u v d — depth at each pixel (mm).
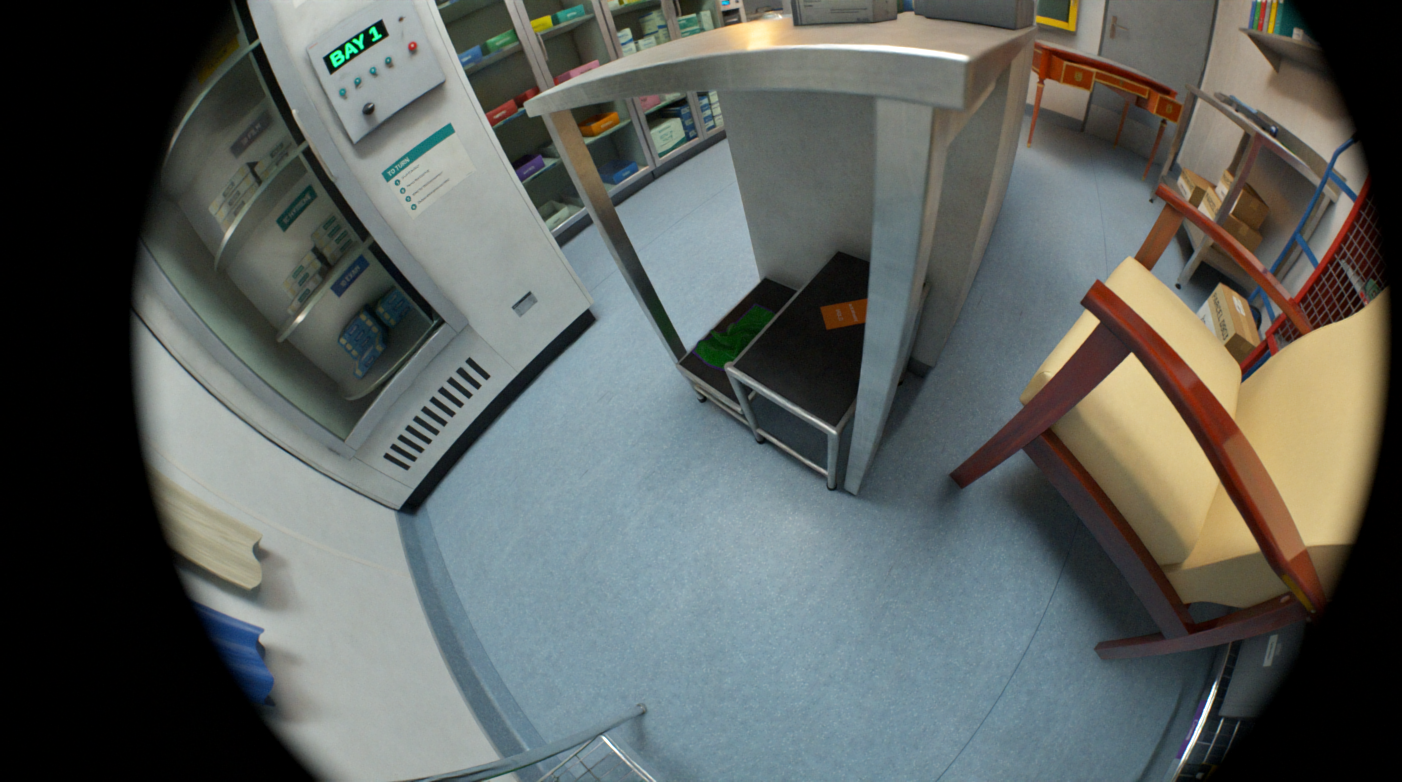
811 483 865
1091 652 398
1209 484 241
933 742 390
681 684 571
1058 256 1208
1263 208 472
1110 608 447
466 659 560
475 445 1091
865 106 533
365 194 515
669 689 563
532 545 830
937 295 732
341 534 486
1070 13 1371
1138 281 491
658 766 419
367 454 698
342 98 351
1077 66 1182
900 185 211
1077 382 361
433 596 670
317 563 332
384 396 718
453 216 770
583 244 1851
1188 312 416
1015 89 465
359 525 586
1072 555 576
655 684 572
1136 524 318
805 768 403
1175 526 247
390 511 785
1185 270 887
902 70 143
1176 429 308
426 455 903
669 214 1861
